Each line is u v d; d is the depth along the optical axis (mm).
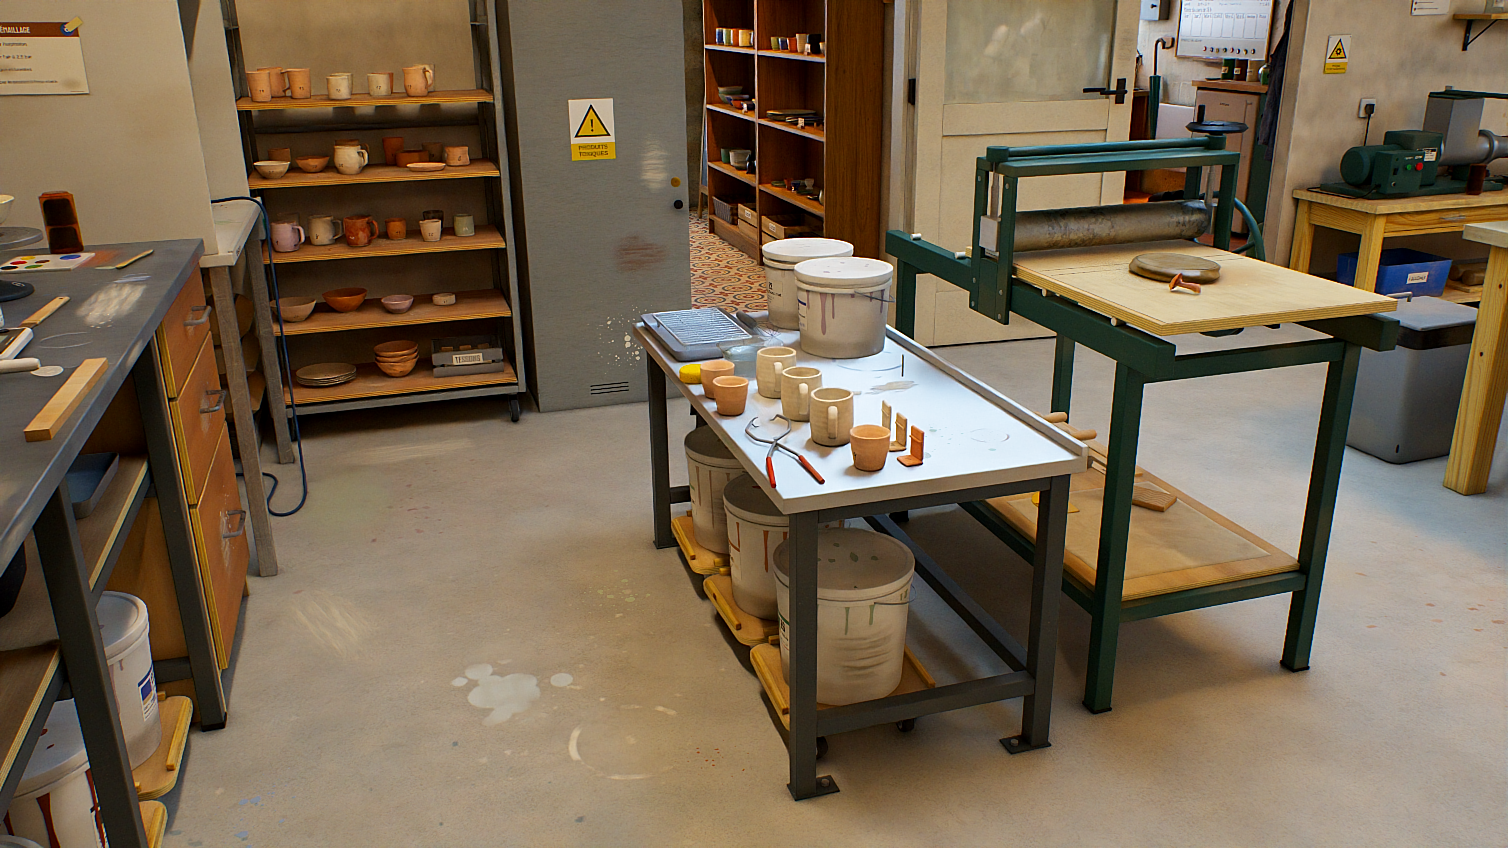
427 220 4000
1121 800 2166
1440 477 3587
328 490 3599
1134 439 2233
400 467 3771
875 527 2979
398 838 2093
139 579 2313
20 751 1378
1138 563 2518
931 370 2606
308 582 3027
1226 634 2723
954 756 2298
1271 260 5513
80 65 2563
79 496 2036
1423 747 2307
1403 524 3274
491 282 4430
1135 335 2157
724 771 2263
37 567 1785
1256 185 6878
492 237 4040
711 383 2416
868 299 2652
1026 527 2698
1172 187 8516
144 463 2190
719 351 2700
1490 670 2565
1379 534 3215
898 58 4685
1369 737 2340
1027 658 2287
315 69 4020
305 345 4298
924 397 2430
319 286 4248
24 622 1625
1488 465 3441
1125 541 2306
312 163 3837
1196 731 2366
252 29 3924
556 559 3135
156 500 2275
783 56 5802
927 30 4535
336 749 2345
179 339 2328
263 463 3819
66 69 2557
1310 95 5269
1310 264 5571
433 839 2089
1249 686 2517
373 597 2946
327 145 4107
